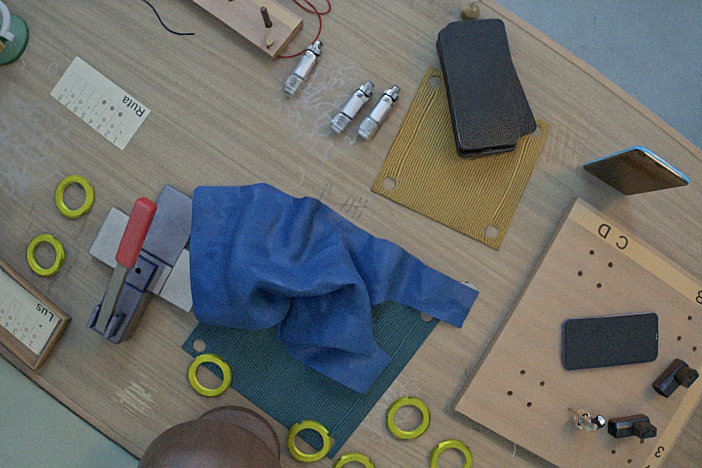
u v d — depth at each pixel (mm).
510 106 708
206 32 752
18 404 676
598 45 1618
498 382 722
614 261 724
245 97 751
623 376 722
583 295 724
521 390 721
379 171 747
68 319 735
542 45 752
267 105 750
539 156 749
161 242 738
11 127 750
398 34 752
